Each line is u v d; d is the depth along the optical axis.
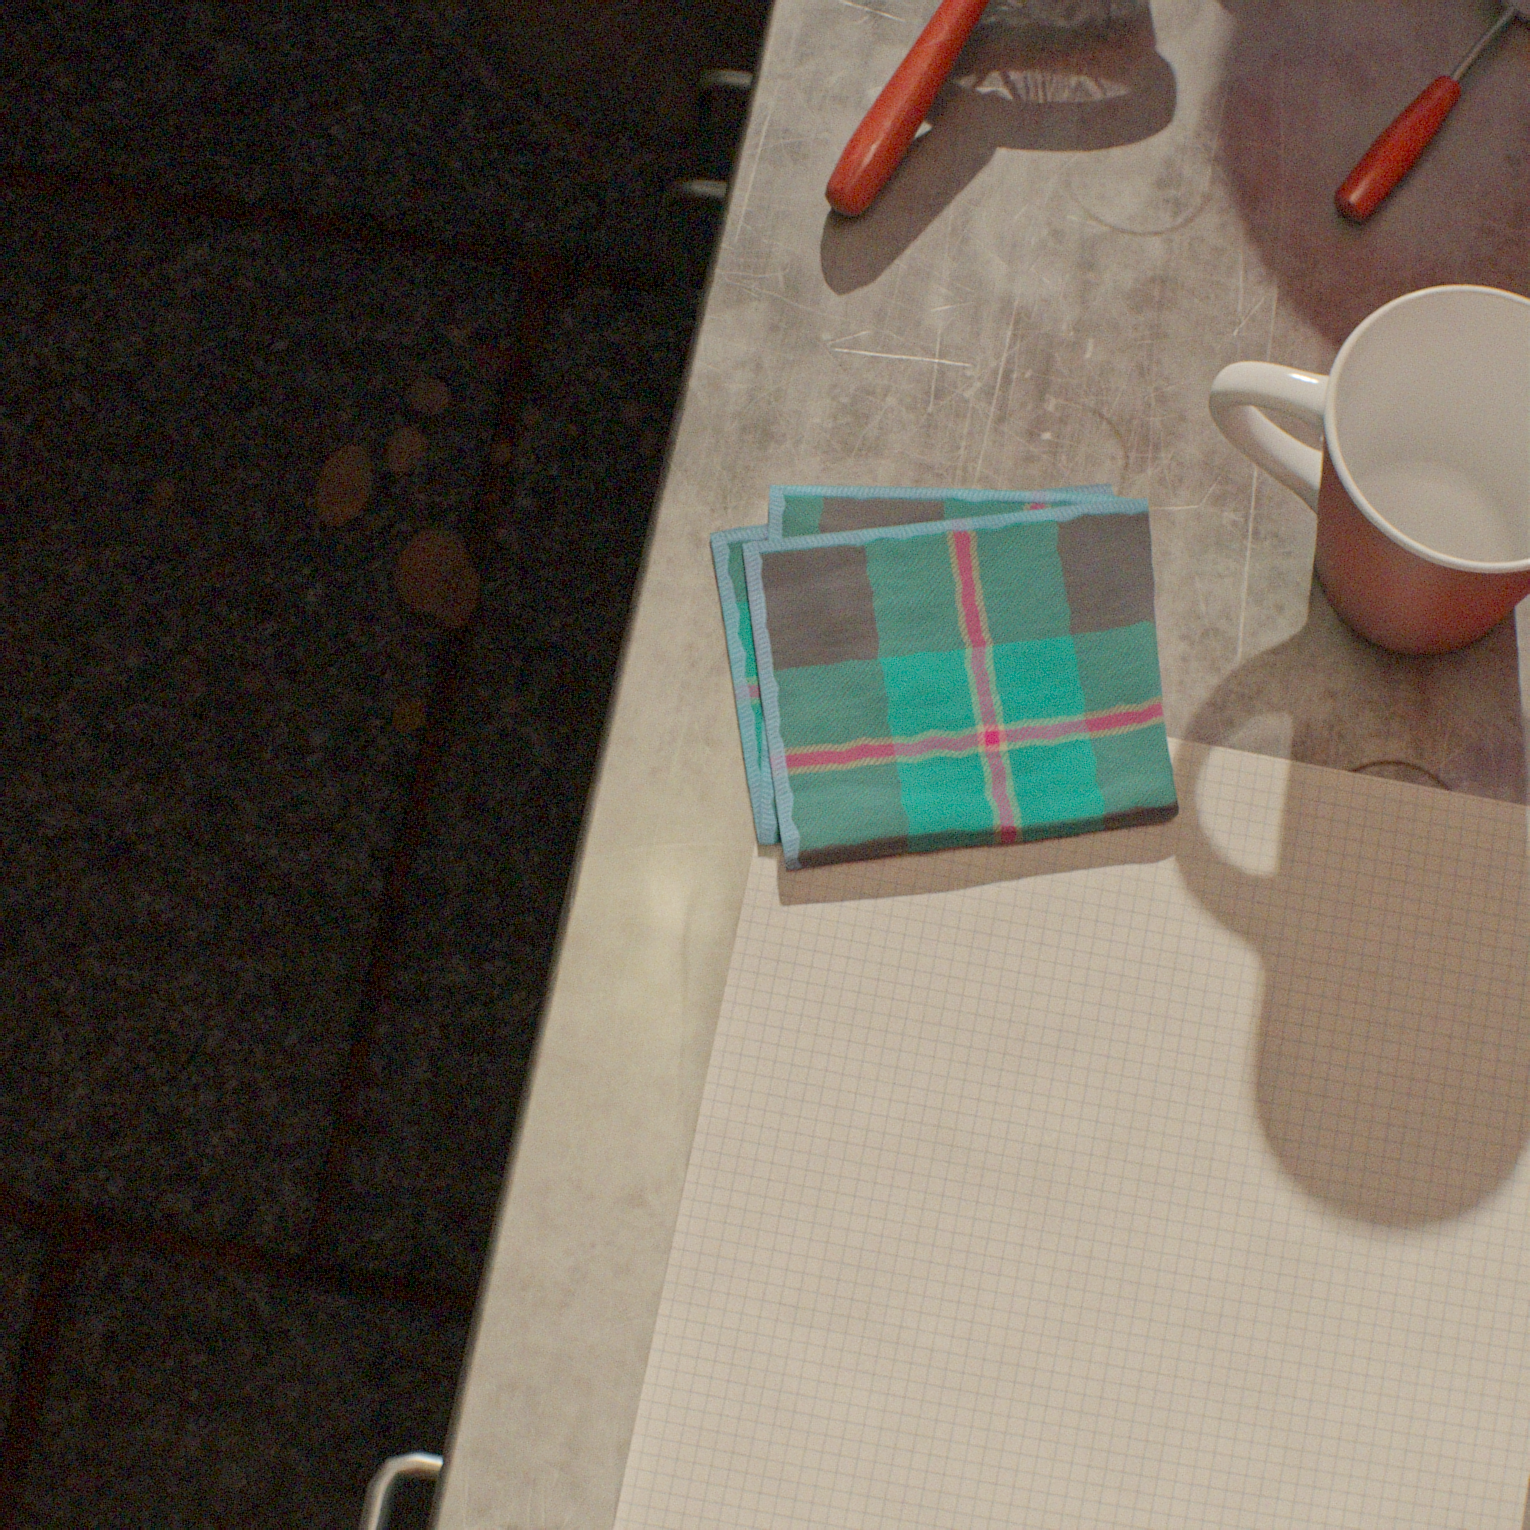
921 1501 0.937
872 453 1.045
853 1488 0.938
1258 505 1.041
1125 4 1.101
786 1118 0.974
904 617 1.021
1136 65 1.093
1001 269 1.067
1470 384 0.992
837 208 1.064
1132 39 1.097
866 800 0.998
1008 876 0.999
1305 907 0.997
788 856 0.992
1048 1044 0.982
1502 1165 0.971
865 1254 0.960
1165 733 1.005
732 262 1.066
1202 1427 0.945
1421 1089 0.979
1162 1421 0.945
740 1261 0.959
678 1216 0.963
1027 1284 0.958
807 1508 0.936
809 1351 0.951
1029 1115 0.975
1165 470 1.044
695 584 1.029
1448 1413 0.946
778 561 1.027
